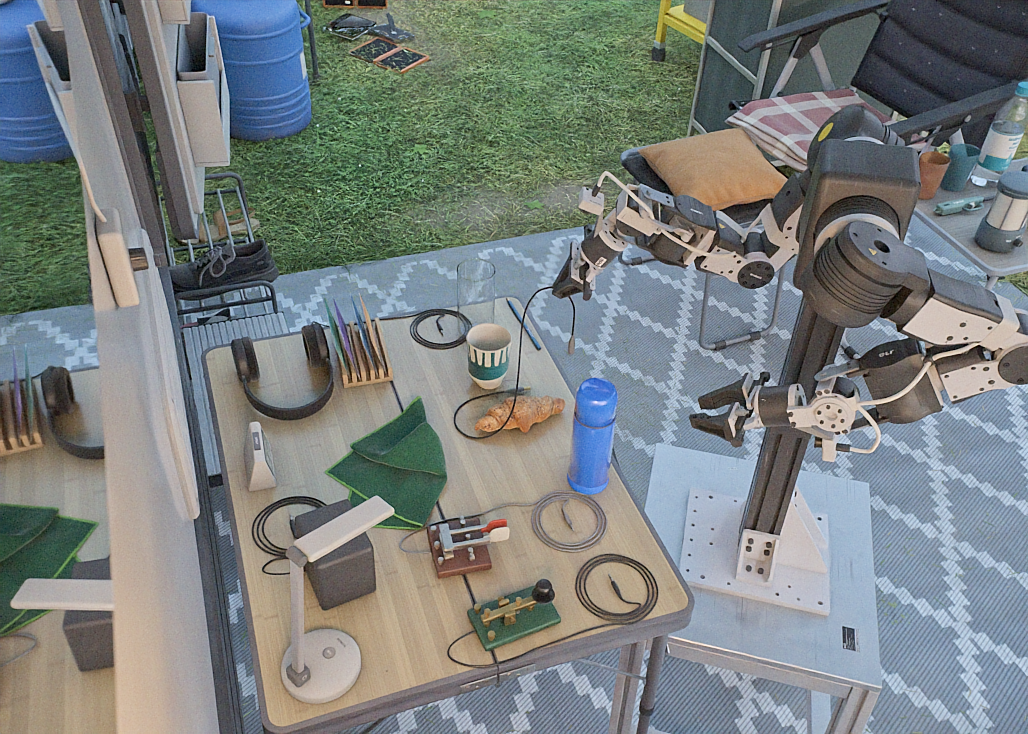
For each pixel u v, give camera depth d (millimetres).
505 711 2102
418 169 3688
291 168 3689
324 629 1402
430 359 1862
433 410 1759
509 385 1815
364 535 1417
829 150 1339
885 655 2243
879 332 3090
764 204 2806
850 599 1758
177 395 1543
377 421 1734
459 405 1771
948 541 2489
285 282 3186
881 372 1310
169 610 946
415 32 4615
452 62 4377
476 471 1653
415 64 4357
